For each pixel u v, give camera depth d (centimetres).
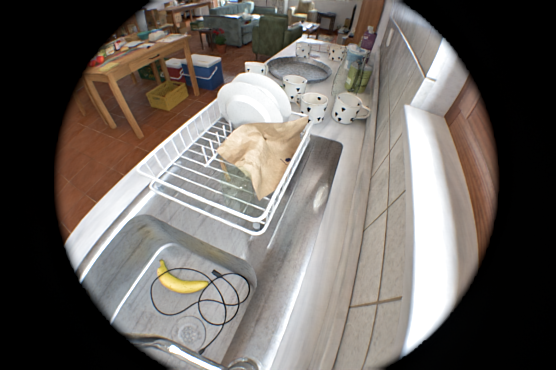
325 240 41.9
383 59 92.0
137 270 48.3
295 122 49.3
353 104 70.1
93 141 186.6
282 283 35.8
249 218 34.3
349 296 29.7
